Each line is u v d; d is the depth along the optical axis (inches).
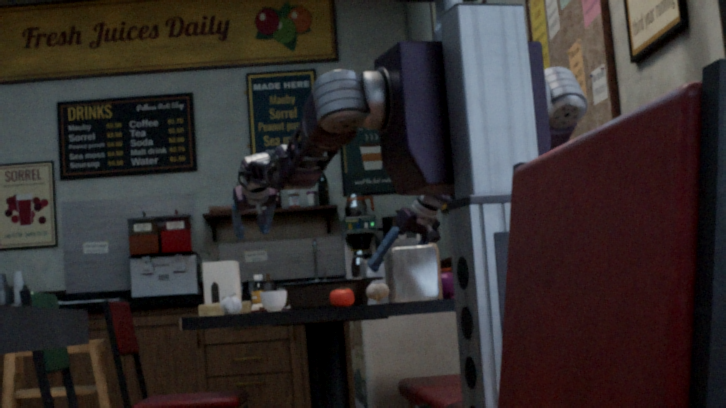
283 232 317.29
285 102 320.03
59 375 283.56
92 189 314.76
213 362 286.53
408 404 196.23
